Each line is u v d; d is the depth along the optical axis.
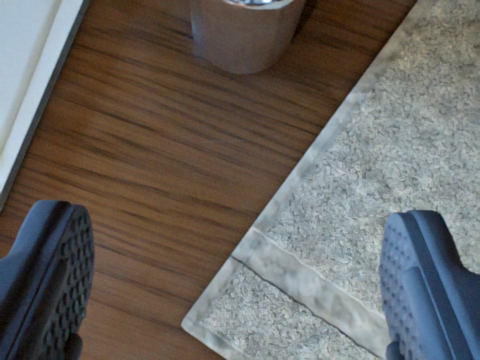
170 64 0.379
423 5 0.391
